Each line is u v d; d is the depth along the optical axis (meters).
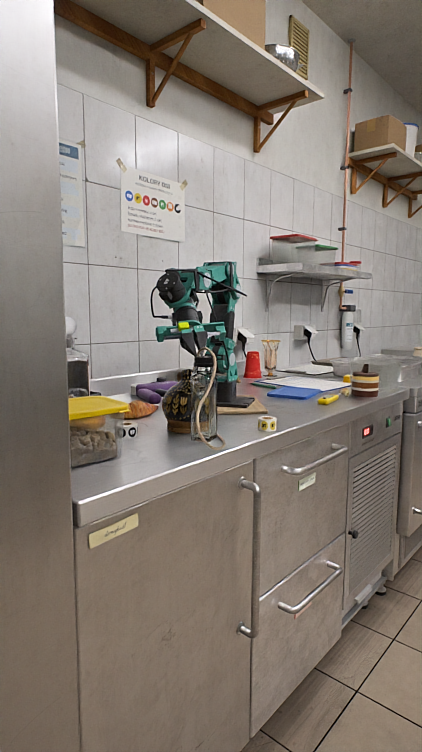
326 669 1.554
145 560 0.833
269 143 2.154
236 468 1.012
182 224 1.776
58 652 0.666
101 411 0.842
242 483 1.020
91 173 1.471
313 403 1.442
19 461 0.597
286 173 2.278
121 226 1.570
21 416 0.593
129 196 1.584
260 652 1.152
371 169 2.920
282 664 1.240
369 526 1.625
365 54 2.707
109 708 0.801
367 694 1.454
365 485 1.651
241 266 2.075
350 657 1.608
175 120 1.717
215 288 1.331
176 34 1.489
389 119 2.550
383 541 1.737
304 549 1.277
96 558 0.752
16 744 0.630
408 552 2.004
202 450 0.953
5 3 0.537
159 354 1.753
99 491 0.736
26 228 0.577
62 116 1.383
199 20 1.426
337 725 1.346
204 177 1.850
